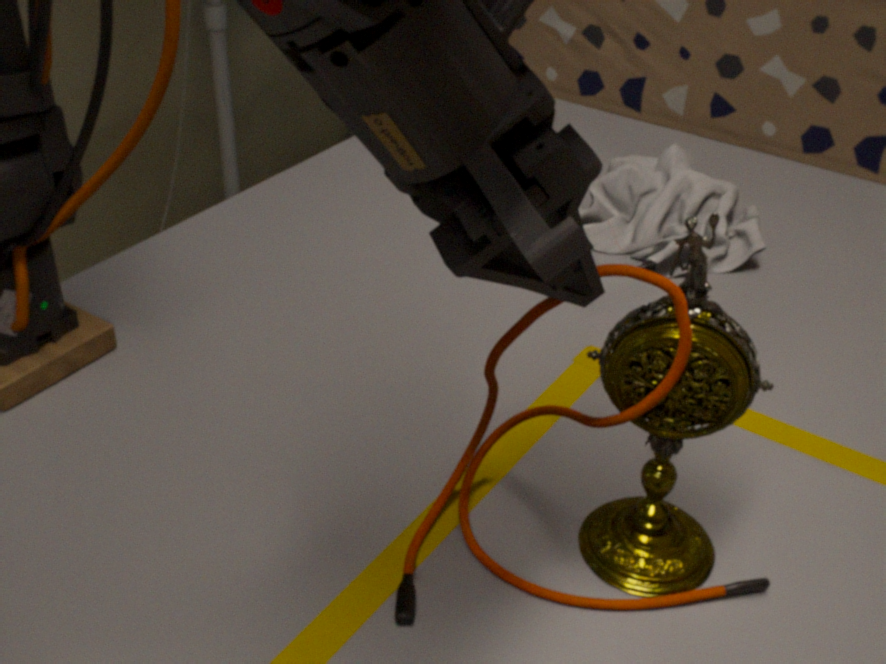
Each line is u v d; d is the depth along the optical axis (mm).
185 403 598
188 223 779
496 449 571
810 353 657
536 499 539
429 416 594
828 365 646
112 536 510
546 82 1009
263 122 2388
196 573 491
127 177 2105
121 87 2017
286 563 498
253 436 575
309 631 464
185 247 749
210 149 2274
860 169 872
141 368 626
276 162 2473
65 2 1852
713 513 534
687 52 913
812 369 642
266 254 743
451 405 603
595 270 395
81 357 619
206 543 507
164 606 474
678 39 913
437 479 550
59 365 607
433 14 308
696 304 428
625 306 698
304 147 2541
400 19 303
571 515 530
